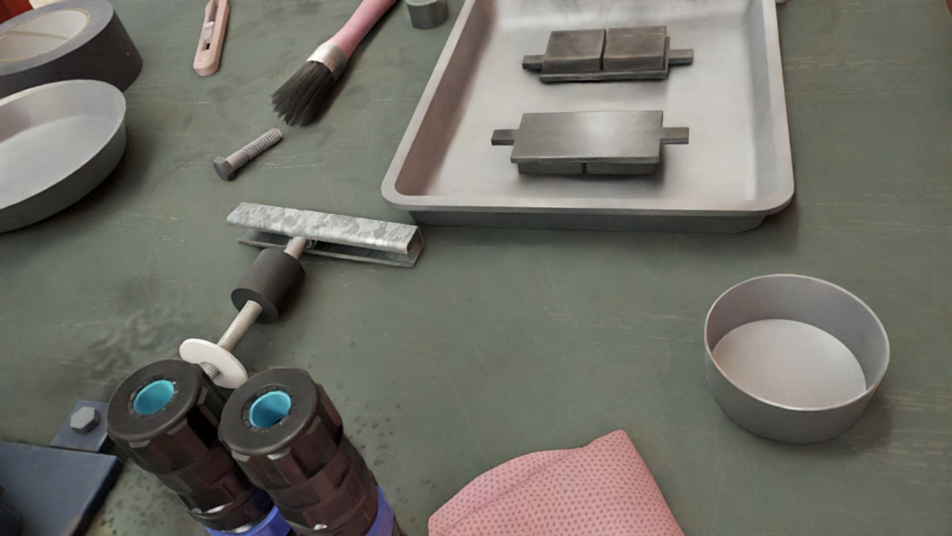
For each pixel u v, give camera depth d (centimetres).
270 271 37.2
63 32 62.1
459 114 48.1
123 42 59.2
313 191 45.7
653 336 33.6
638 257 37.1
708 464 28.9
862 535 26.1
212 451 20.5
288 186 46.5
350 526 21.7
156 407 20.9
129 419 19.6
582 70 48.1
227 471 21.5
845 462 28.0
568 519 26.0
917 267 33.7
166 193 48.3
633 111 42.5
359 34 56.3
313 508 20.4
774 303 32.1
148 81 59.9
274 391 19.5
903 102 41.9
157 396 20.8
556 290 36.6
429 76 52.8
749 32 48.3
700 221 36.2
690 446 29.5
